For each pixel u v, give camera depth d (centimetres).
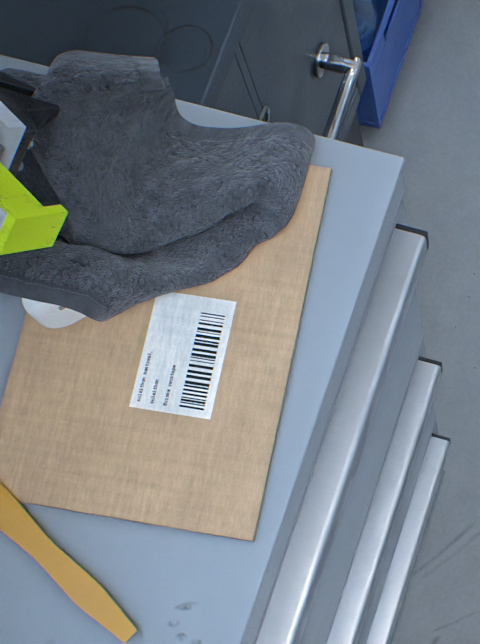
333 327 72.1
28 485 70.1
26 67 78.0
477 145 190.2
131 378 71.5
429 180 189.1
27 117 59.2
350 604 103.6
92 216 68.4
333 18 137.6
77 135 66.4
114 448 70.4
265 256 73.2
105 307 68.8
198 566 68.7
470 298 183.5
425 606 171.4
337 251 73.4
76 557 69.2
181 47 106.4
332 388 74.7
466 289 183.9
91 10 107.9
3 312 73.5
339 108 133.8
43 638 68.0
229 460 69.9
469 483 175.8
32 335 72.6
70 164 66.4
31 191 72.8
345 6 140.3
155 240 71.2
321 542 74.9
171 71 105.8
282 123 74.1
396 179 74.5
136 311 72.6
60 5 108.2
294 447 70.3
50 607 68.5
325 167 74.5
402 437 107.3
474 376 180.1
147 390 71.3
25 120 58.7
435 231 186.7
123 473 70.0
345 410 77.0
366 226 73.8
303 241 73.3
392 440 107.2
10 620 68.4
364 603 103.6
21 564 69.3
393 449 107.0
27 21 107.9
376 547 104.8
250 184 71.2
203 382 71.2
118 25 107.3
